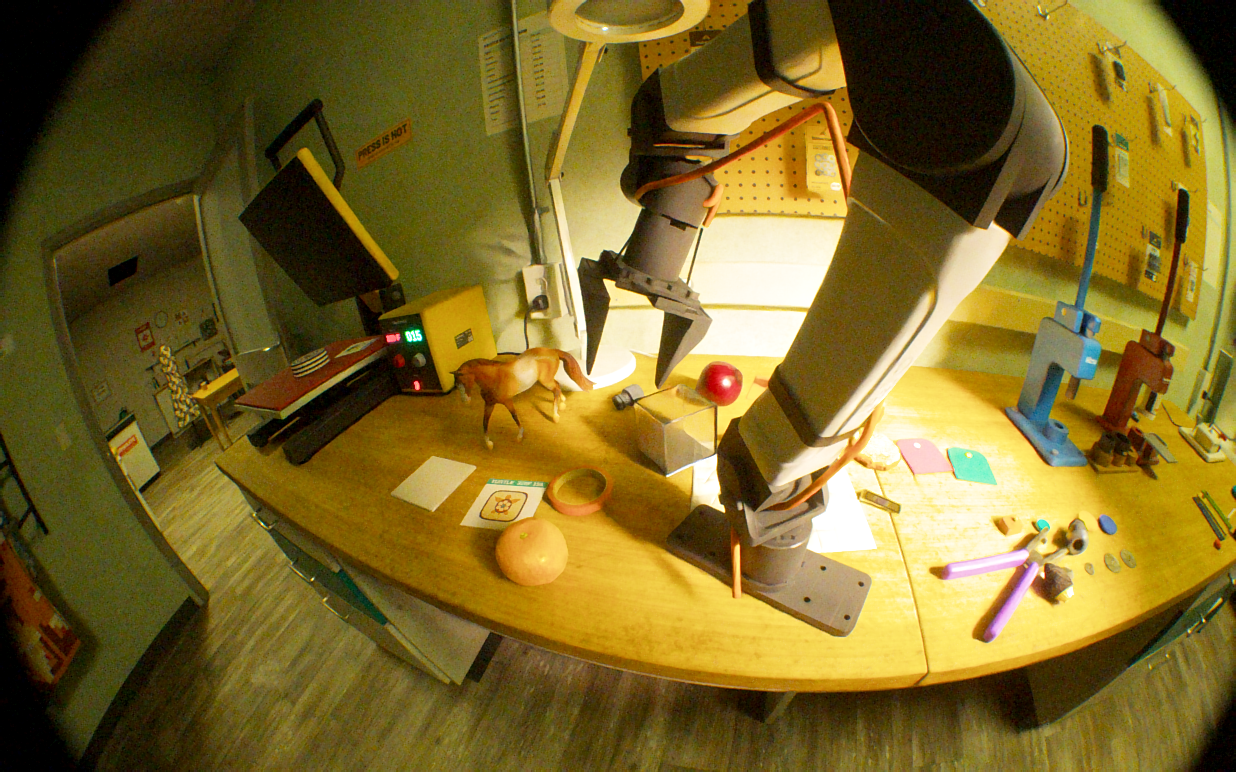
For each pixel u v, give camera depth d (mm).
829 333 164
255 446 610
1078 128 232
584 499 440
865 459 427
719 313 759
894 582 279
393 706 812
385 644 838
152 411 2751
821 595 277
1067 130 254
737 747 721
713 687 897
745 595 304
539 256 768
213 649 748
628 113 588
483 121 646
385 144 709
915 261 103
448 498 457
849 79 81
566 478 470
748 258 685
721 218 658
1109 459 272
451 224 799
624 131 610
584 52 329
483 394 513
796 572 292
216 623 874
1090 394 470
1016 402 499
